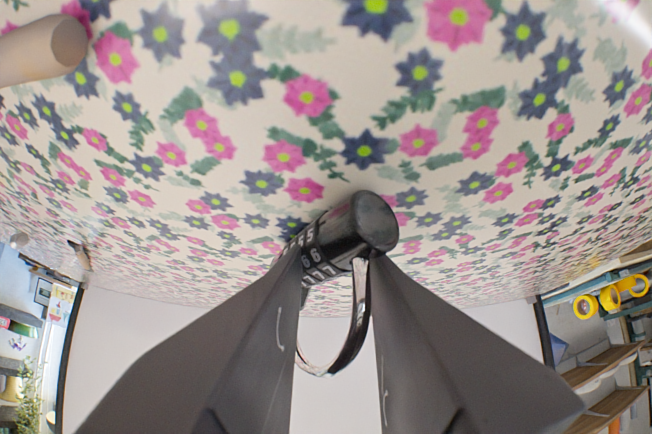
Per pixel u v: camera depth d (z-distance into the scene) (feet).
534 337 1.248
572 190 0.253
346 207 0.237
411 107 0.174
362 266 0.239
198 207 0.306
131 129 0.173
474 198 0.286
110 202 0.284
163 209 0.308
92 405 0.897
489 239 0.405
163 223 0.348
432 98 0.164
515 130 0.180
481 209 0.310
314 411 1.118
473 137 0.196
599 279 1.657
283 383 0.184
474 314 1.403
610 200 0.266
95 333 1.247
